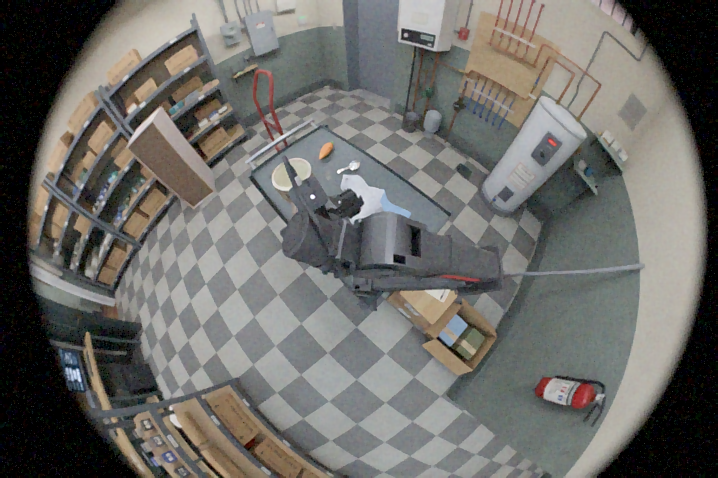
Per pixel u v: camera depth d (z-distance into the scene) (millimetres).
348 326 1305
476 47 1003
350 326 1305
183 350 1073
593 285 543
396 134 2175
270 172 793
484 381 856
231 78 1629
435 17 836
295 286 1428
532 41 593
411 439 859
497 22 664
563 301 738
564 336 552
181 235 1612
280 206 714
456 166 1955
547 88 816
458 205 1740
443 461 695
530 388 499
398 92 2096
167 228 1653
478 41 939
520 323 1024
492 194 1625
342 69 2357
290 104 2604
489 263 274
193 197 1650
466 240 1586
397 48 1550
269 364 1144
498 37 781
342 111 2420
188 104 1199
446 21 857
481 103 1438
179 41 666
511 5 429
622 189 495
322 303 1376
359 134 2172
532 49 652
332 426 930
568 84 534
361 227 249
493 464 543
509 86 1083
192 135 1528
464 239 1590
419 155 2017
